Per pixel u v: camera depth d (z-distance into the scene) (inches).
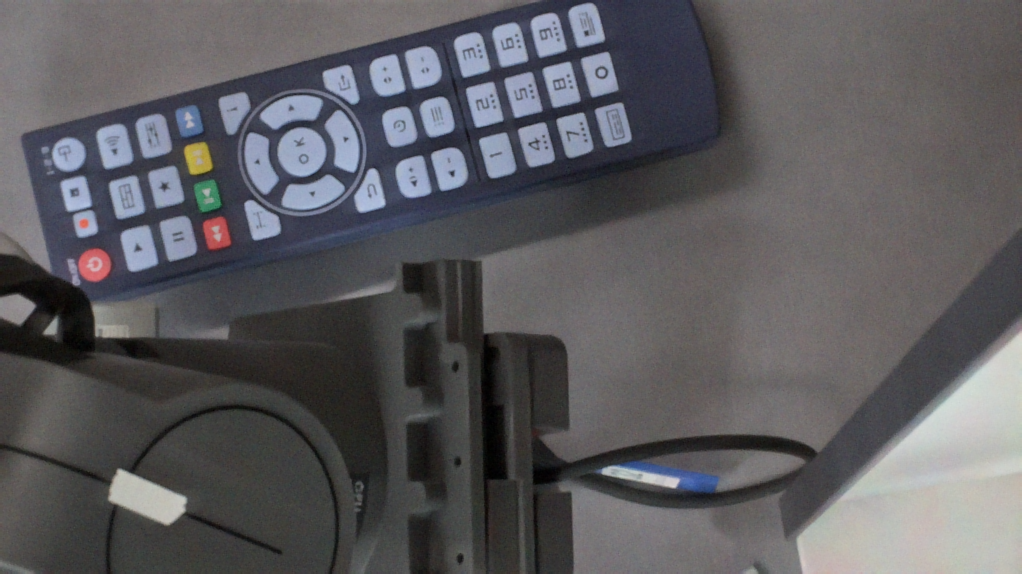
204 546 19.32
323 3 30.10
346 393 23.39
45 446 18.67
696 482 28.35
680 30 29.18
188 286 29.54
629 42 29.16
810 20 30.07
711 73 29.10
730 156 29.80
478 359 22.97
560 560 23.34
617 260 29.60
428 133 28.95
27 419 18.76
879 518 28.95
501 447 23.36
